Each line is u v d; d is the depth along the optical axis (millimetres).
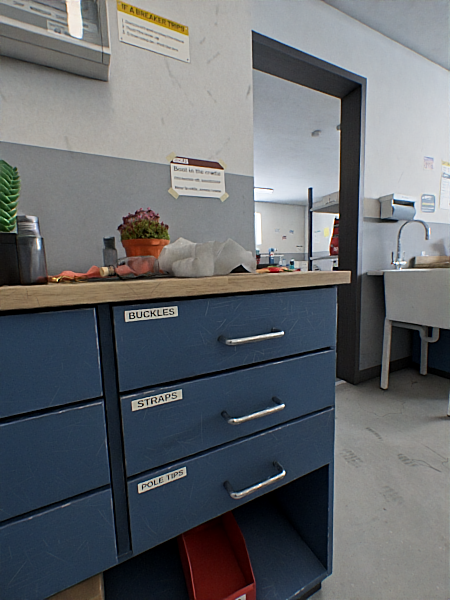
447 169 2296
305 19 1532
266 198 6074
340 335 2075
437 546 850
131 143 788
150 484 460
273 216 6549
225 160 924
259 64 1556
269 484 528
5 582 378
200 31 848
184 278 469
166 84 817
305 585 692
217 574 719
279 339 556
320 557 744
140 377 436
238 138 938
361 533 899
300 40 1530
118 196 785
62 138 713
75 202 739
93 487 419
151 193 825
